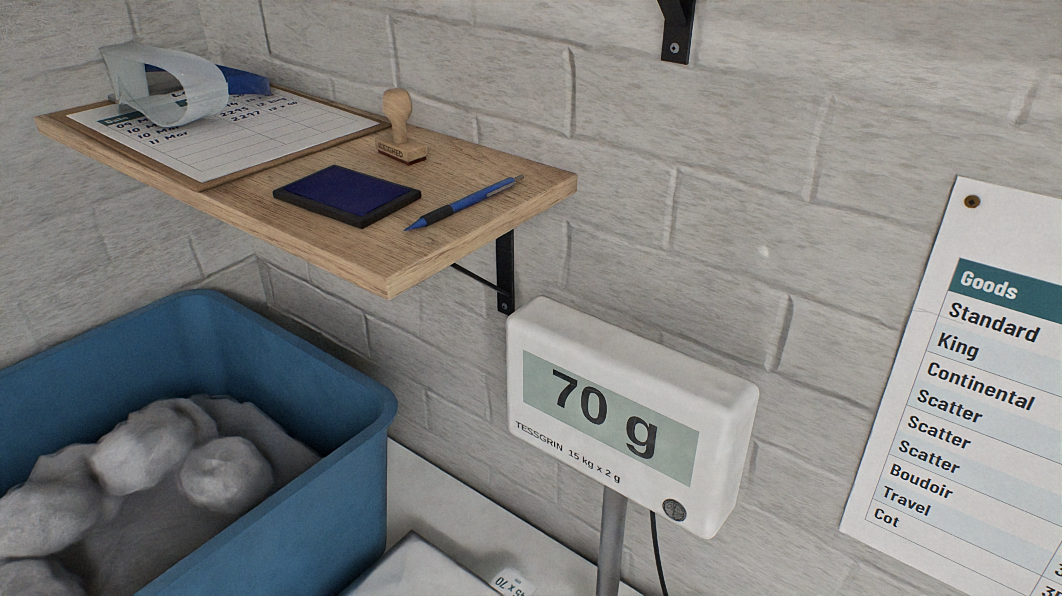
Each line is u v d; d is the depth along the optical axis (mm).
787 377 659
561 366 620
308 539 800
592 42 635
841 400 636
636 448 606
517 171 708
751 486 742
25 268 918
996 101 472
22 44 838
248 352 1025
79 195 940
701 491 581
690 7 563
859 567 702
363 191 644
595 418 621
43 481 825
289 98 878
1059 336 505
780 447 698
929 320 555
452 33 728
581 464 661
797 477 701
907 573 671
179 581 667
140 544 824
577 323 631
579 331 621
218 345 1073
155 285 1064
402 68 793
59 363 931
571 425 645
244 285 1187
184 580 672
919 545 646
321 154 742
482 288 869
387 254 569
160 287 1071
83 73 897
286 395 1002
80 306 988
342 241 586
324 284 1092
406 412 1105
